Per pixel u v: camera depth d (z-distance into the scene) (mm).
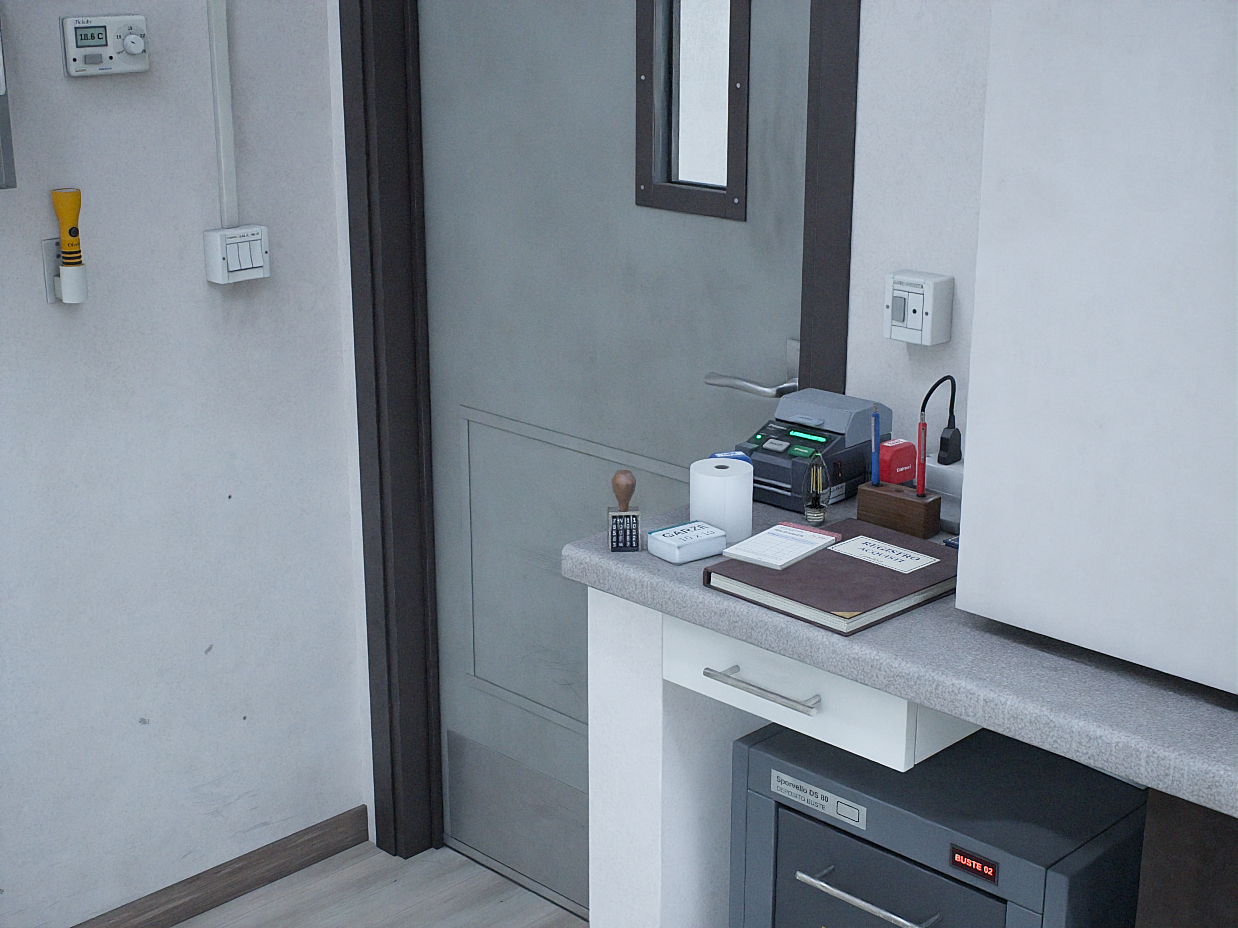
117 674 2948
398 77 2953
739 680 1873
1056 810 1853
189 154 2840
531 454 2976
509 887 3252
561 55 2728
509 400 2986
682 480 2735
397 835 3346
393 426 3103
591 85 2697
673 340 2689
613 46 2648
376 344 3068
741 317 2583
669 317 2685
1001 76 1627
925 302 2188
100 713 2940
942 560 1929
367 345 3075
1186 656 1620
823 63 2269
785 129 2454
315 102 2990
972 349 1713
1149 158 1542
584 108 2717
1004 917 1793
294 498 3133
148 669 2990
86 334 2777
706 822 2145
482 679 3200
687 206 2605
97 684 2925
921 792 1891
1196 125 1506
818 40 2275
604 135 2700
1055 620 1712
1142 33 1523
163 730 3037
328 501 3188
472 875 3293
